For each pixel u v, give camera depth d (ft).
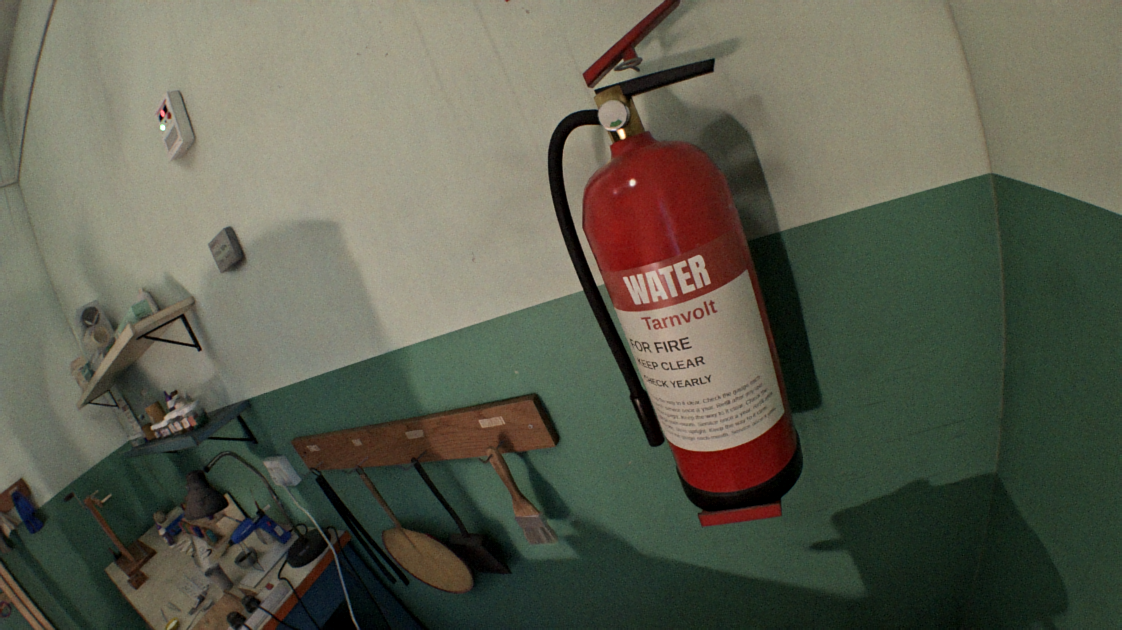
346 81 1.855
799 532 2.171
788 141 1.478
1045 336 1.128
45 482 4.031
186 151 2.350
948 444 1.725
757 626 2.607
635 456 2.253
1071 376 0.986
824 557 2.199
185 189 2.519
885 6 1.165
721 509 1.532
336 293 2.408
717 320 1.277
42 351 4.453
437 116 1.813
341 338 2.545
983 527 1.826
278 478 3.341
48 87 2.823
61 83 2.689
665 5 1.112
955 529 1.884
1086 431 0.910
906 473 1.850
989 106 1.110
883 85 1.286
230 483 4.271
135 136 2.514
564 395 2.219
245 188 2.320
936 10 1.103
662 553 2.513
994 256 1.369
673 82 1.227
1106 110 0.576
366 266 2.260
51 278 4.668
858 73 1.299
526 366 2.213
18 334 4.078
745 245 1.322
